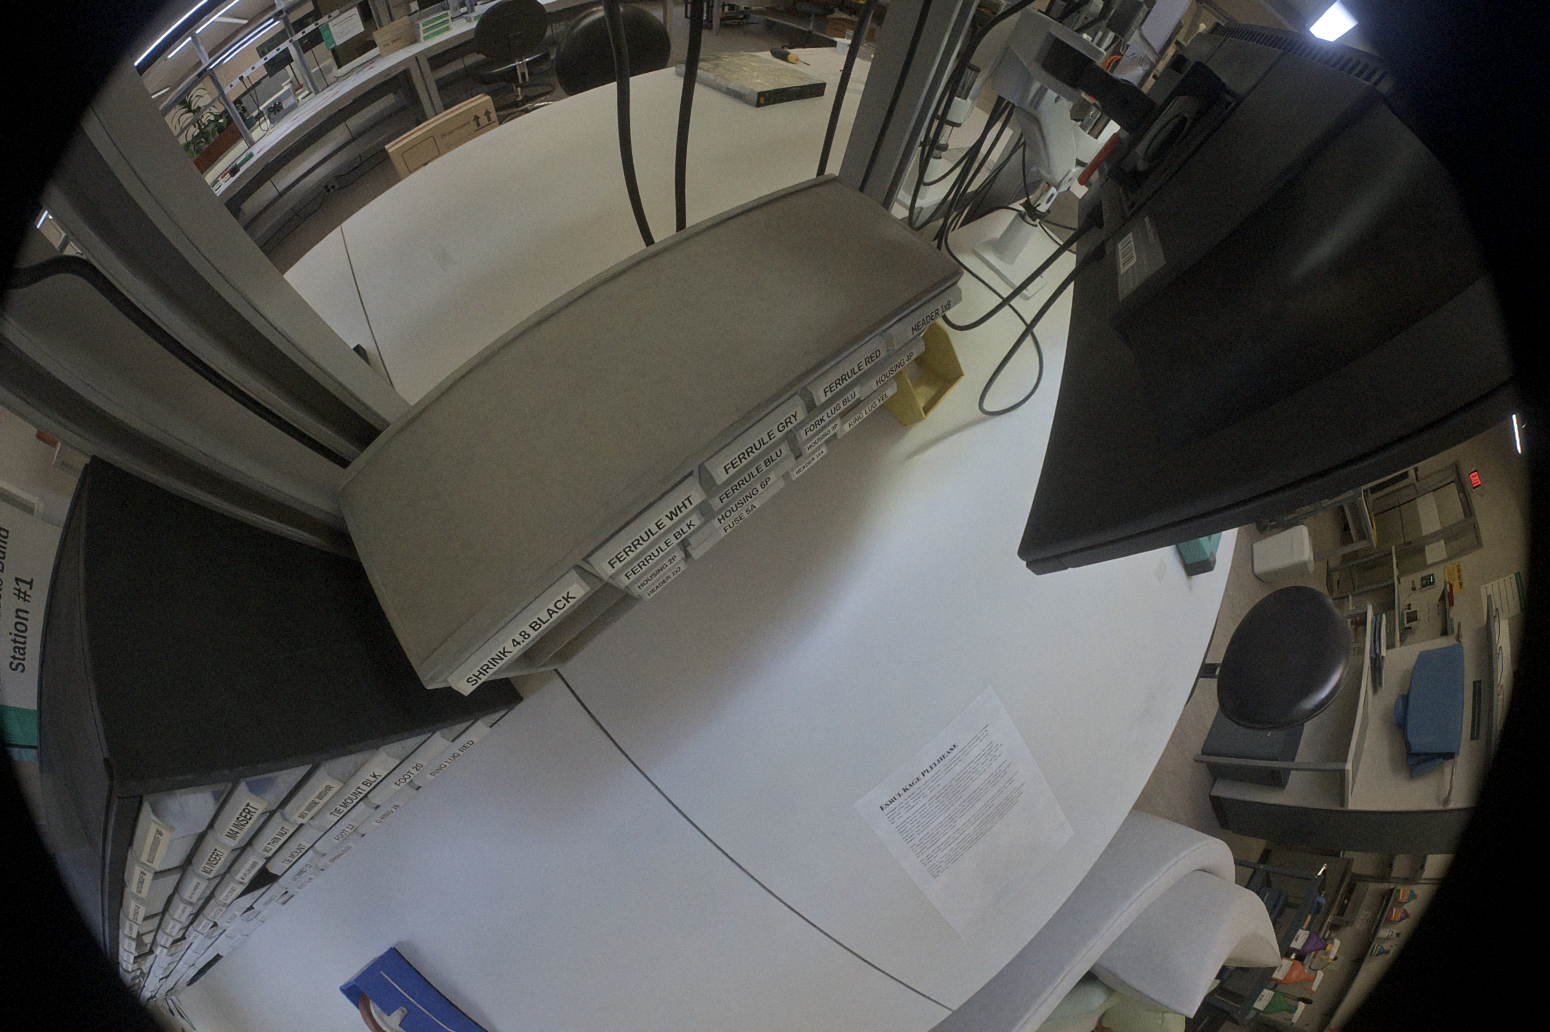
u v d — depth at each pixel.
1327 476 0.052
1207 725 1.272
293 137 0.844
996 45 0.389
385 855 0.308
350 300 0.505
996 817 0.400
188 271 0.061
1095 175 1.655
